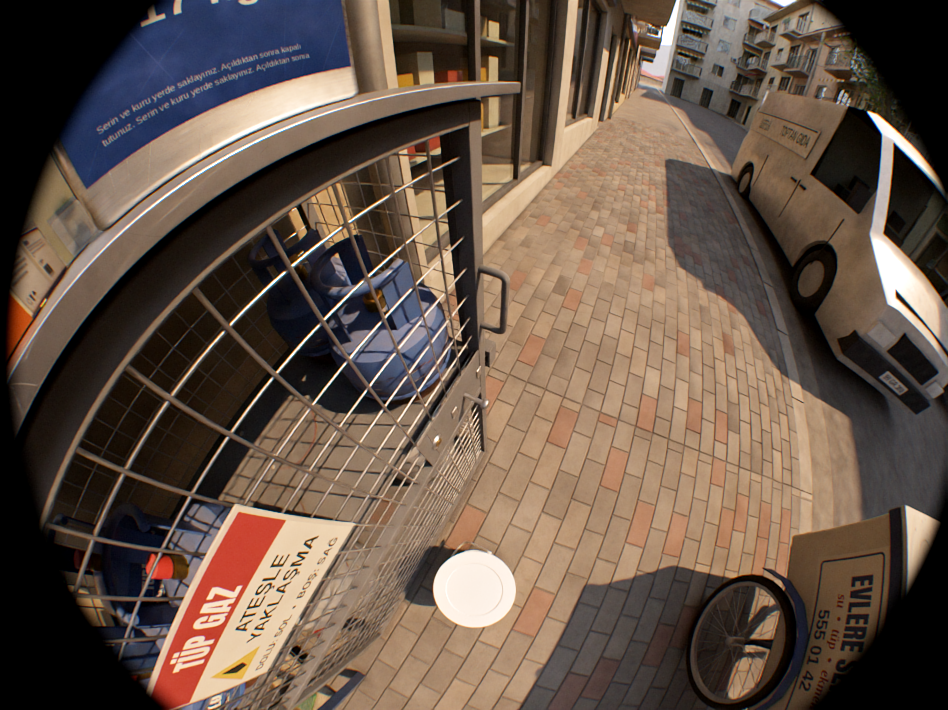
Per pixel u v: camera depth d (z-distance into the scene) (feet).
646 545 2.951
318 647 0.936
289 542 0.577
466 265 1.183
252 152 0.215
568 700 1.726
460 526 3.239
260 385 1.656
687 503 3.227
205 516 0.677
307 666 0.833
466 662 2.134
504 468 3.713
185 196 0.166
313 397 1.619
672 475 3.511
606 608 2.497
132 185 0.203
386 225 2.399
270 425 1.484
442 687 1.891
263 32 0.234
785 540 2.497
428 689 1.859
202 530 0.618
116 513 0.336
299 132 0.256
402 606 2.560
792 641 0.750
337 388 1.663
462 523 3.263
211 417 1.513
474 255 1.120
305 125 0.257
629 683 1.764
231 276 1.412
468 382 1.739
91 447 0.560
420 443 1.347
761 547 2.559
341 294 0.917
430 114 0.532
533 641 2.306
